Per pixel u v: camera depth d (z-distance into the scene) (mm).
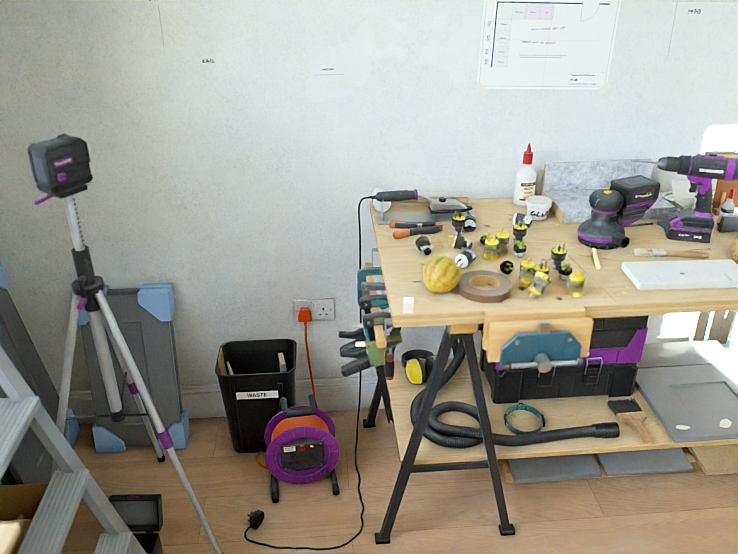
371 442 2475
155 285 2314
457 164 2225
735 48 2114
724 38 2097
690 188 1917
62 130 2078
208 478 2320
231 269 2340
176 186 2188
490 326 1571
